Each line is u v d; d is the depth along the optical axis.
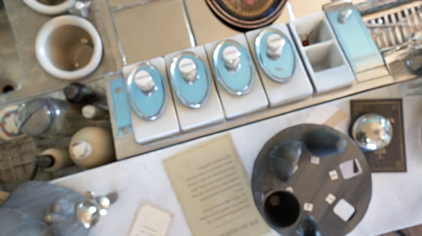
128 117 0.874
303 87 0.831
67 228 0.731
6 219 0.646
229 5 1.076
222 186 0.812
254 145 0.819
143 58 1.076
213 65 0.876
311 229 0.668
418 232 1.876
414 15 0.955
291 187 0.698
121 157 0.835
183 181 0.812
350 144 0.703
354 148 0.702
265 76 0.851
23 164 1.057
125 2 1.084
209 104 0.836
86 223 0.634
